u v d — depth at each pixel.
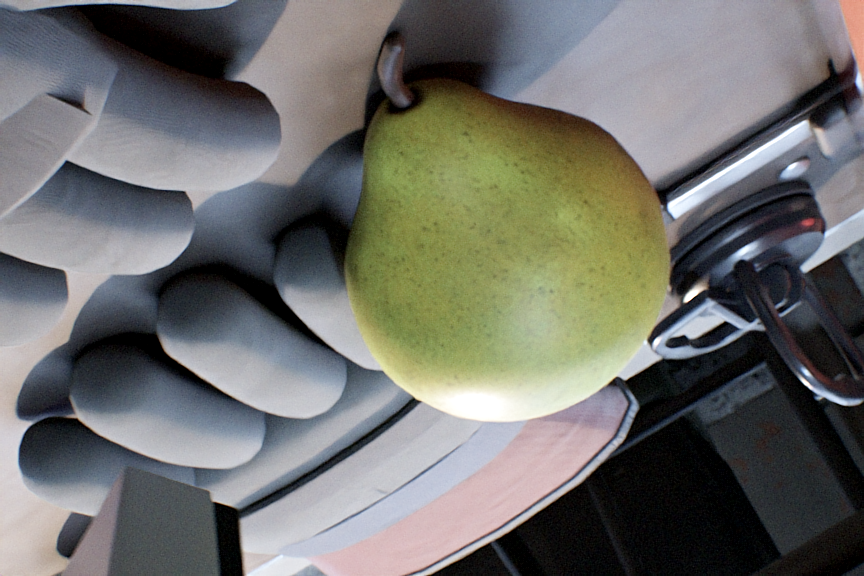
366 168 0.475
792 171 0.665
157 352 0.547
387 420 0.585
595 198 0.470
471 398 0.479
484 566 2.317
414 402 0.582
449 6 0.457
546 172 0.468
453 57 0.480
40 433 0.537
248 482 0.581
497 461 0.671
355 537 0.653
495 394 0.476
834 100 0.607
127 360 0.516
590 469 0.727
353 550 0.687
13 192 0.360
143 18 0.399
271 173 0.487
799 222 0.675
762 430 3.034
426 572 0.736
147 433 0.525
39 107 0.347
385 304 0.479
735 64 0.568
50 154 0.359
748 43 0.559
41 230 0.395
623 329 0.475
